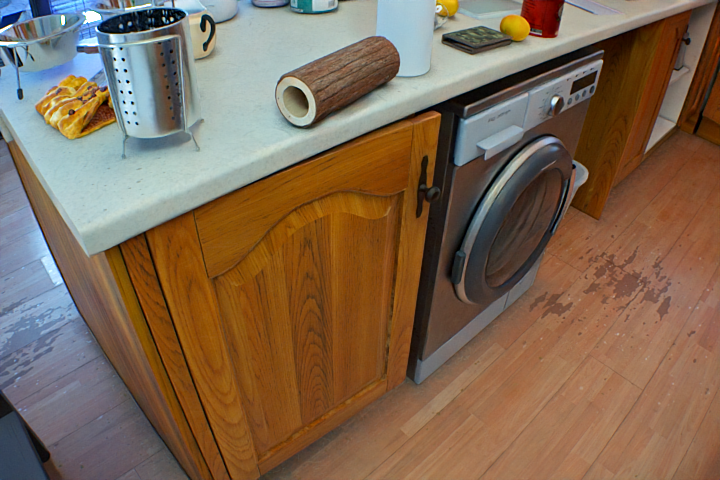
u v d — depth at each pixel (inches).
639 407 54.28
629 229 79.97
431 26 30.32
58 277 66.77
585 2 52.30
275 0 43.11
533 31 40.03
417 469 48.74
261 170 24.55
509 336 62.27
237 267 27.81
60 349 57.42
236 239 26.26
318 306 34.13
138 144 24.40
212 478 36.81
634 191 88.87
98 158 23.35
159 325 25.68
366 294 37.17
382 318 40.75
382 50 28.15
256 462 39.85
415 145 31.67
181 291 25.59
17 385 52.87
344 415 45.36
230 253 26.49
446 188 39.44
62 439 48.43
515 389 56.29
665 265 73.41
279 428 39.37
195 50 32.63
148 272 23.57
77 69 32.46
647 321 64.55
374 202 32.55
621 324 64.09
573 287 69.19
